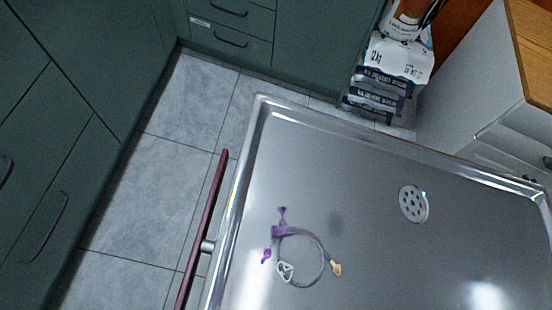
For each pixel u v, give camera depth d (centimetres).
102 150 102.5
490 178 48.4
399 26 123.3
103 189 116.4
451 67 155.4
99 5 87.1
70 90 82.3
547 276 43.4
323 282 34.6
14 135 67.9
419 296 37.0
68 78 80.9
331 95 170.9
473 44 139.3
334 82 152.0
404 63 133.6
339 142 44.2
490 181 48.6
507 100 104.7
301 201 38.4
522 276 42.3
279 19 125.6
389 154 45.7
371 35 131.6
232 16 129.0
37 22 68.1
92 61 88.8
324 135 44.1
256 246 34.3
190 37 144.6
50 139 78.6
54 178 82.9
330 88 156.5
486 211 45.9
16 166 70.0
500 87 110.6
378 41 130.3
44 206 81.1
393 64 134.2
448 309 37.3
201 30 139.4
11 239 72.5
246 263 33.2
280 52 141.6
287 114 43.6
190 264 33.4
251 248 34.1
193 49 160.6
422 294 37.3
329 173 41.4
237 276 32.4
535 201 49.5
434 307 36.9
